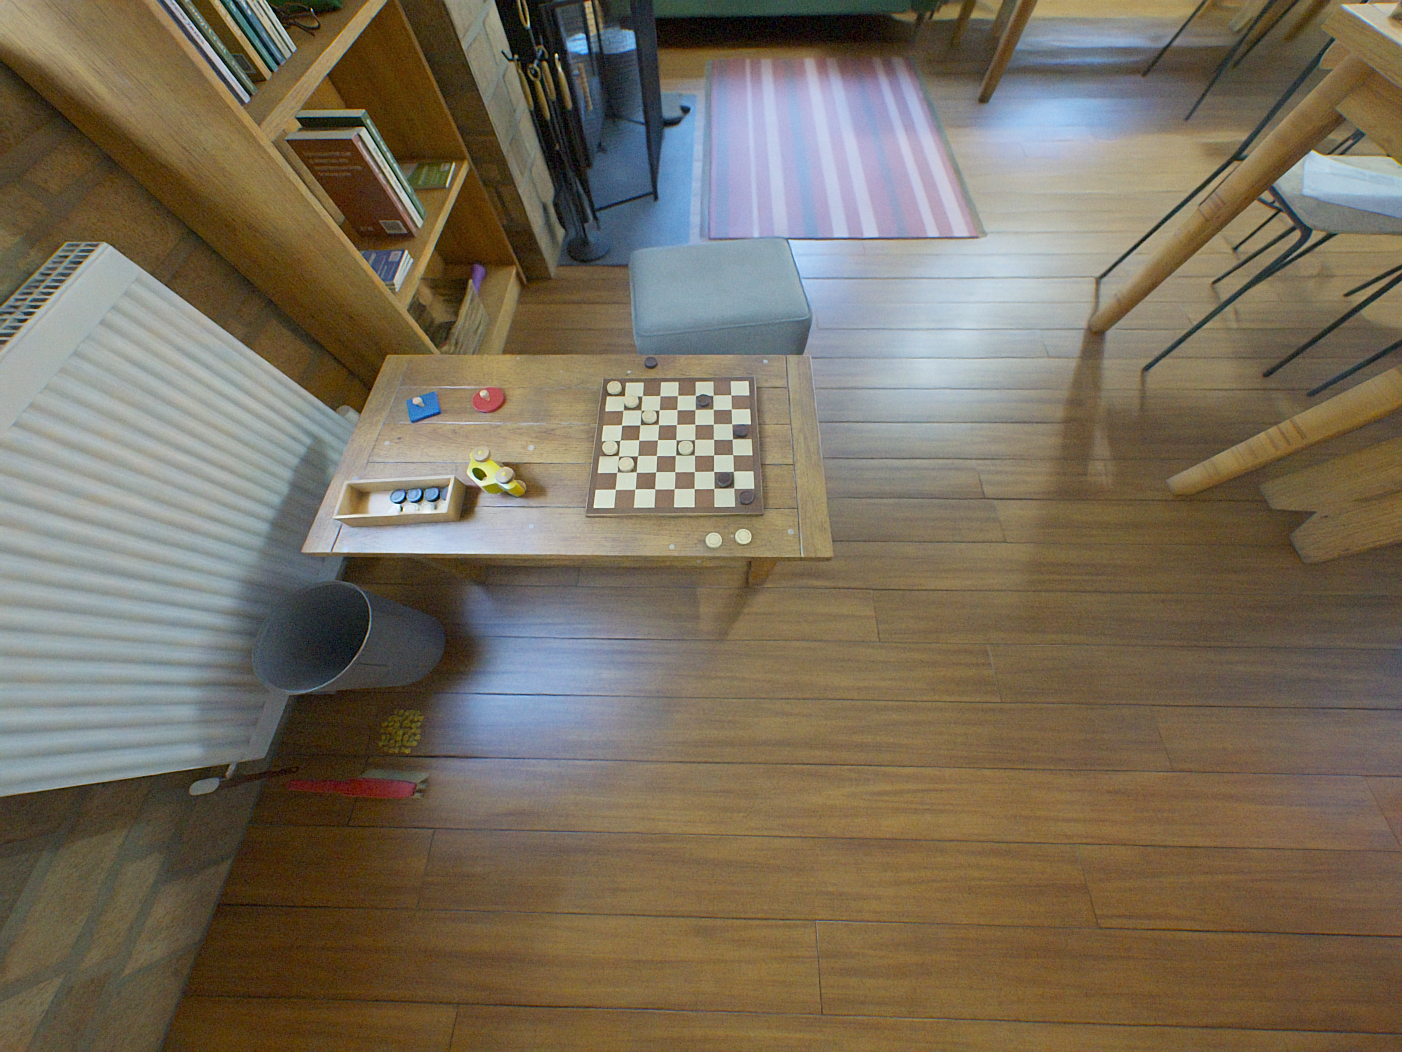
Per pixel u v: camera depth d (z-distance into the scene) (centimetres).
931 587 114.3
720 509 77.2
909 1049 78.4
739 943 84.9
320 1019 81.3
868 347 150.3
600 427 85.2
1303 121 96.8
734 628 110.6
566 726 101.6
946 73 232.7
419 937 86.0
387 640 88.7
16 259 62.6
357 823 94.4
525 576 117.3
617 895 88.3
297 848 92.5
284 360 101.3
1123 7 264.4
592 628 111.1
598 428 85.1
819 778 96.5
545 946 85.1
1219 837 90.8
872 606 112.3
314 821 94.5
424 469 83.2
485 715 102.9
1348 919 85.0
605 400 88.0
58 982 66.9
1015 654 106.8
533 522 78.1
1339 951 83.0
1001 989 81.5
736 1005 81.2
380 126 119.8
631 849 91.5
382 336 107.2
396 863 91.1
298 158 102.6
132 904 75.5
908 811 93.6
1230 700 101.7
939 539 119.9
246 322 93.2
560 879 89.6
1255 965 82.4
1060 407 138.2
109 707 65.8
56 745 60.2
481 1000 82.0
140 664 69.4
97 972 71.5
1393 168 113.6
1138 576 114.6
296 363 104.1
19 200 62.7
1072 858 89.7
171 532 72.8
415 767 98.8
